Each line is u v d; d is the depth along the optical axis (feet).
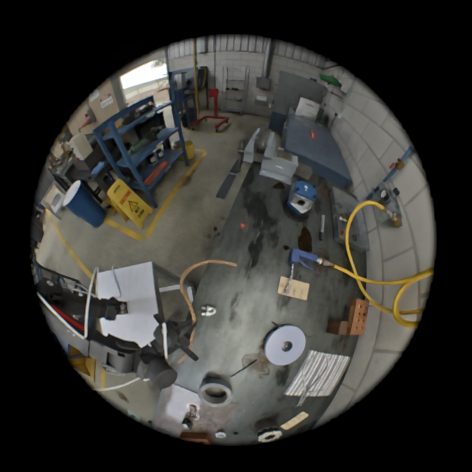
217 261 1.553
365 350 0.934
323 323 1.319
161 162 5.151
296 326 1.319
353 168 2.473
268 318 1.359
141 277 1.634
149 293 1.563
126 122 2.343
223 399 0.860
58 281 2.218
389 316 0.837
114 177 4.911
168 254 4.589
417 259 0.633
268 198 1.990
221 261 1.553
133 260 4.400
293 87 4.678
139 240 4.723
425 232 0.525
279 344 1.153
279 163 1.971
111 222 4.971
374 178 1.684
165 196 5.581
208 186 5.862
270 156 1.841
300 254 1.565
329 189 2.220
